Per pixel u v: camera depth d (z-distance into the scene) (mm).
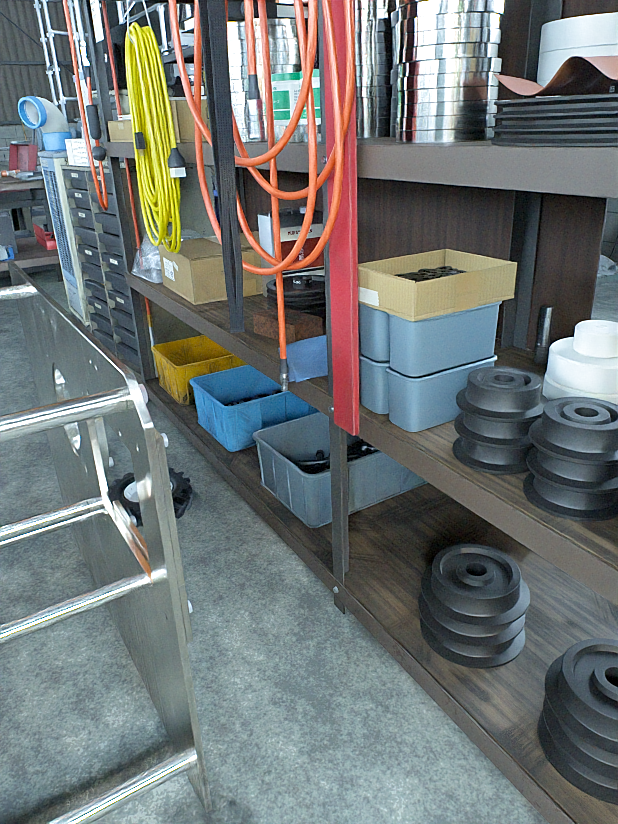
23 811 1071
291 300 1733
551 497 875
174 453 2224
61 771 1135
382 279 1046
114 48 2248
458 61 905
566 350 1052
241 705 1248
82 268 2969
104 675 1331
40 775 1130
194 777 1062
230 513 1866
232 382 2273
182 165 1582
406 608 1358
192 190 2565
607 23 943
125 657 1374
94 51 2132
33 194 4563
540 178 717
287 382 1300
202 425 2205
